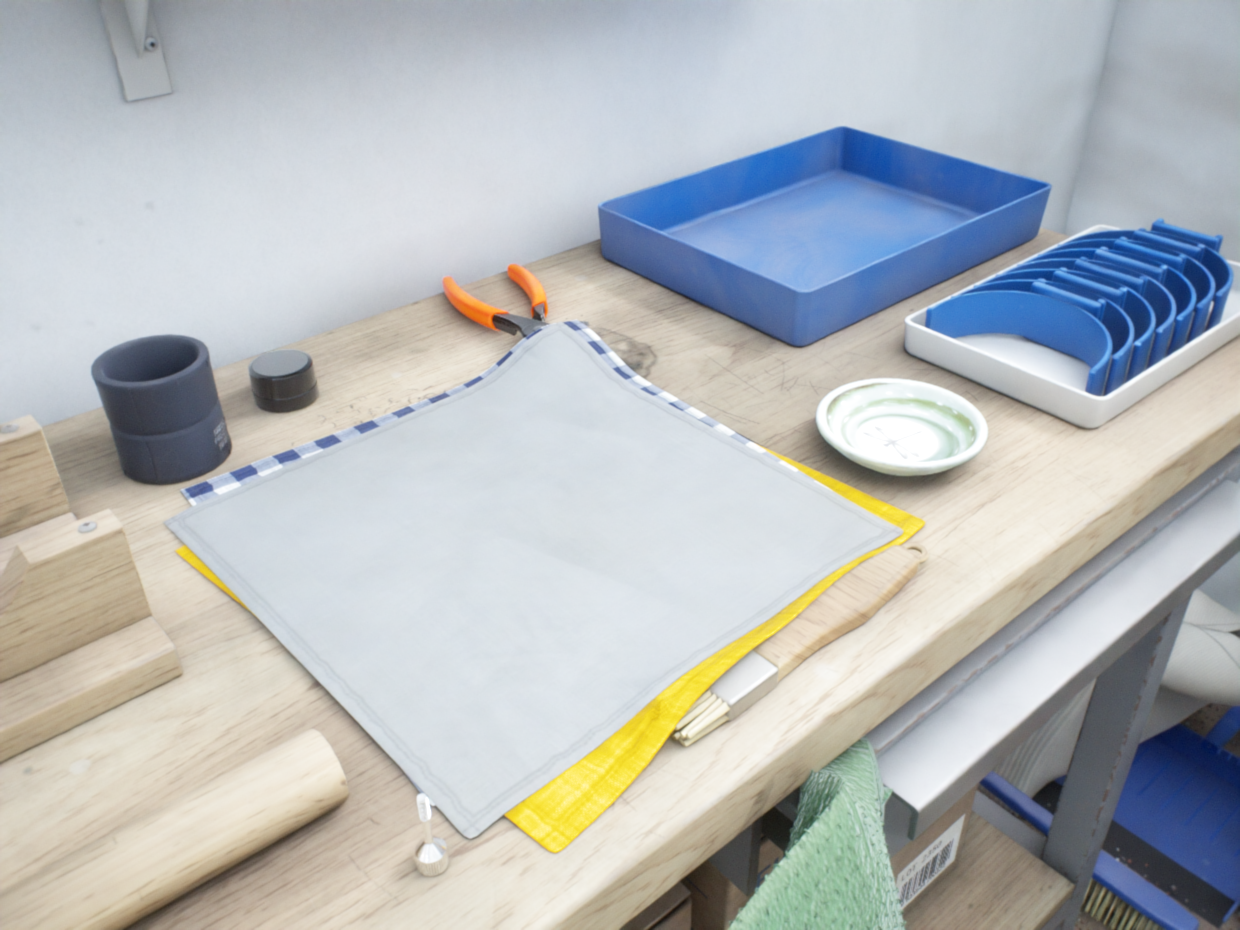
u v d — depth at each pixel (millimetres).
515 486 618
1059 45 1311
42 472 561
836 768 514
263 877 417
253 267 757
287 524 591
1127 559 702
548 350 714
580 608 532
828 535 578
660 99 935
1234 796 1426
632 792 447
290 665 510
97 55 640
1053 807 1414
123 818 440
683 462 636
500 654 507
